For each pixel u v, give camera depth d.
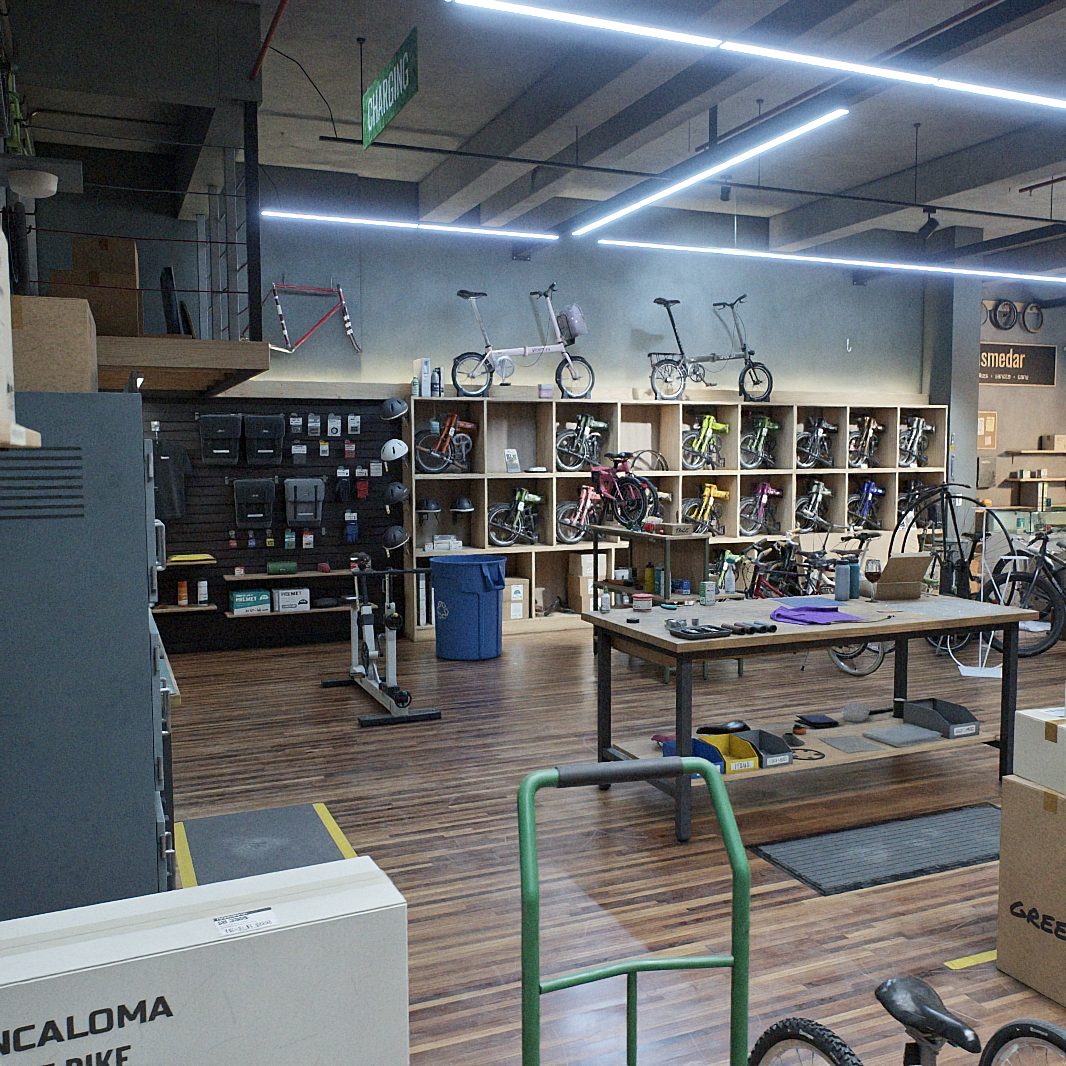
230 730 6.075
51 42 5.075
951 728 4.988
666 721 6.229
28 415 2.095
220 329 7.258
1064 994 3.014
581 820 4.563
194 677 7.520
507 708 6.564
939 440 11.134
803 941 3.427
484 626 8.065
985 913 3.628
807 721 5.248
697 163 6.583
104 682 2.186
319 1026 1.288
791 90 6.774
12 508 2.095
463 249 9.237
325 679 7.241
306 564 8.784
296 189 8.558
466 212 9.224
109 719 2.195
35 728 2.140
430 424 9.218
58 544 2.133
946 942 3.415
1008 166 7.719
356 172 8.702
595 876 3.960
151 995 1.197
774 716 6.334
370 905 1.315
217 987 1.230
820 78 6.559
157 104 6.985
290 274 8.587
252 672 7.682
